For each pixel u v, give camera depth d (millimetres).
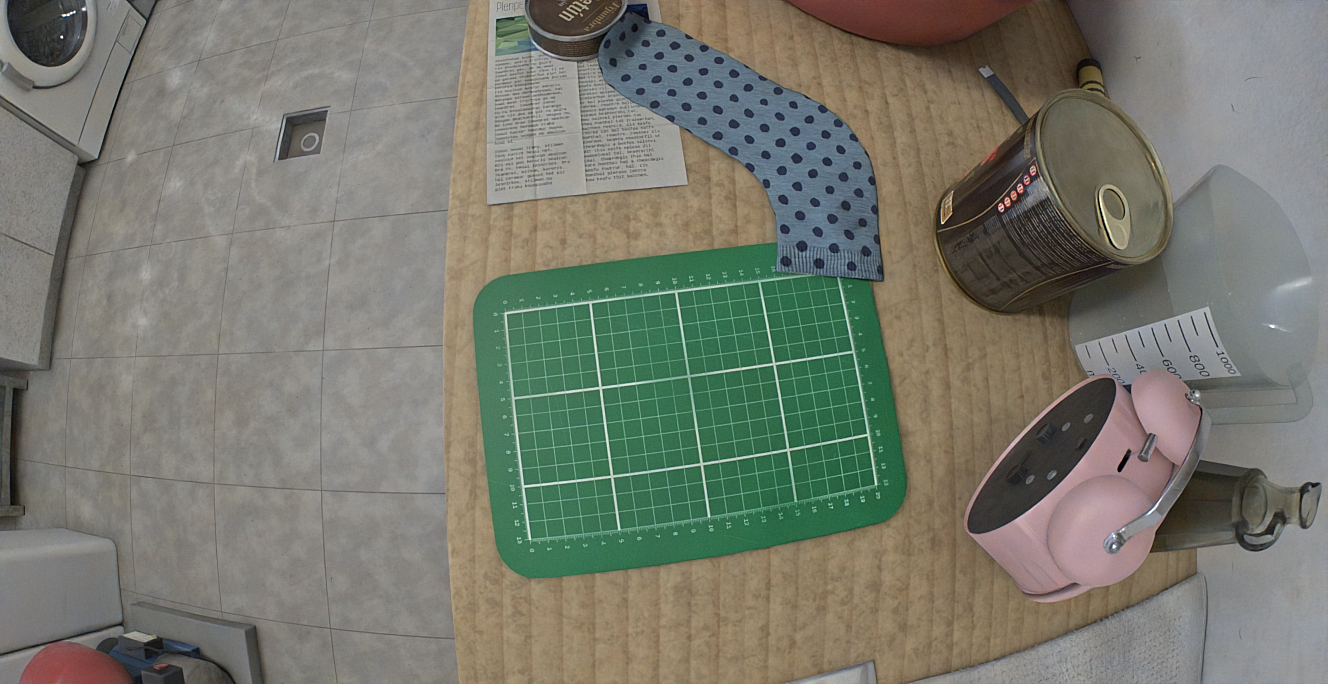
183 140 1347
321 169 1324
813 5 364
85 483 1104
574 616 289
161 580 1062
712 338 323
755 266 334
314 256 1269
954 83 376
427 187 1315
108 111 1343
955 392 323
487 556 296
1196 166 304
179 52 1429
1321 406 201
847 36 382
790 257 333
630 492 303
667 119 357
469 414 314
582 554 294
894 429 313
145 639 873
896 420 314
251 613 1063
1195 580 283
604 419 312
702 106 359
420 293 1253
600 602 292
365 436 1175
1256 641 219
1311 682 162
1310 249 209
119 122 1368
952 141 364
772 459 308
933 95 373
